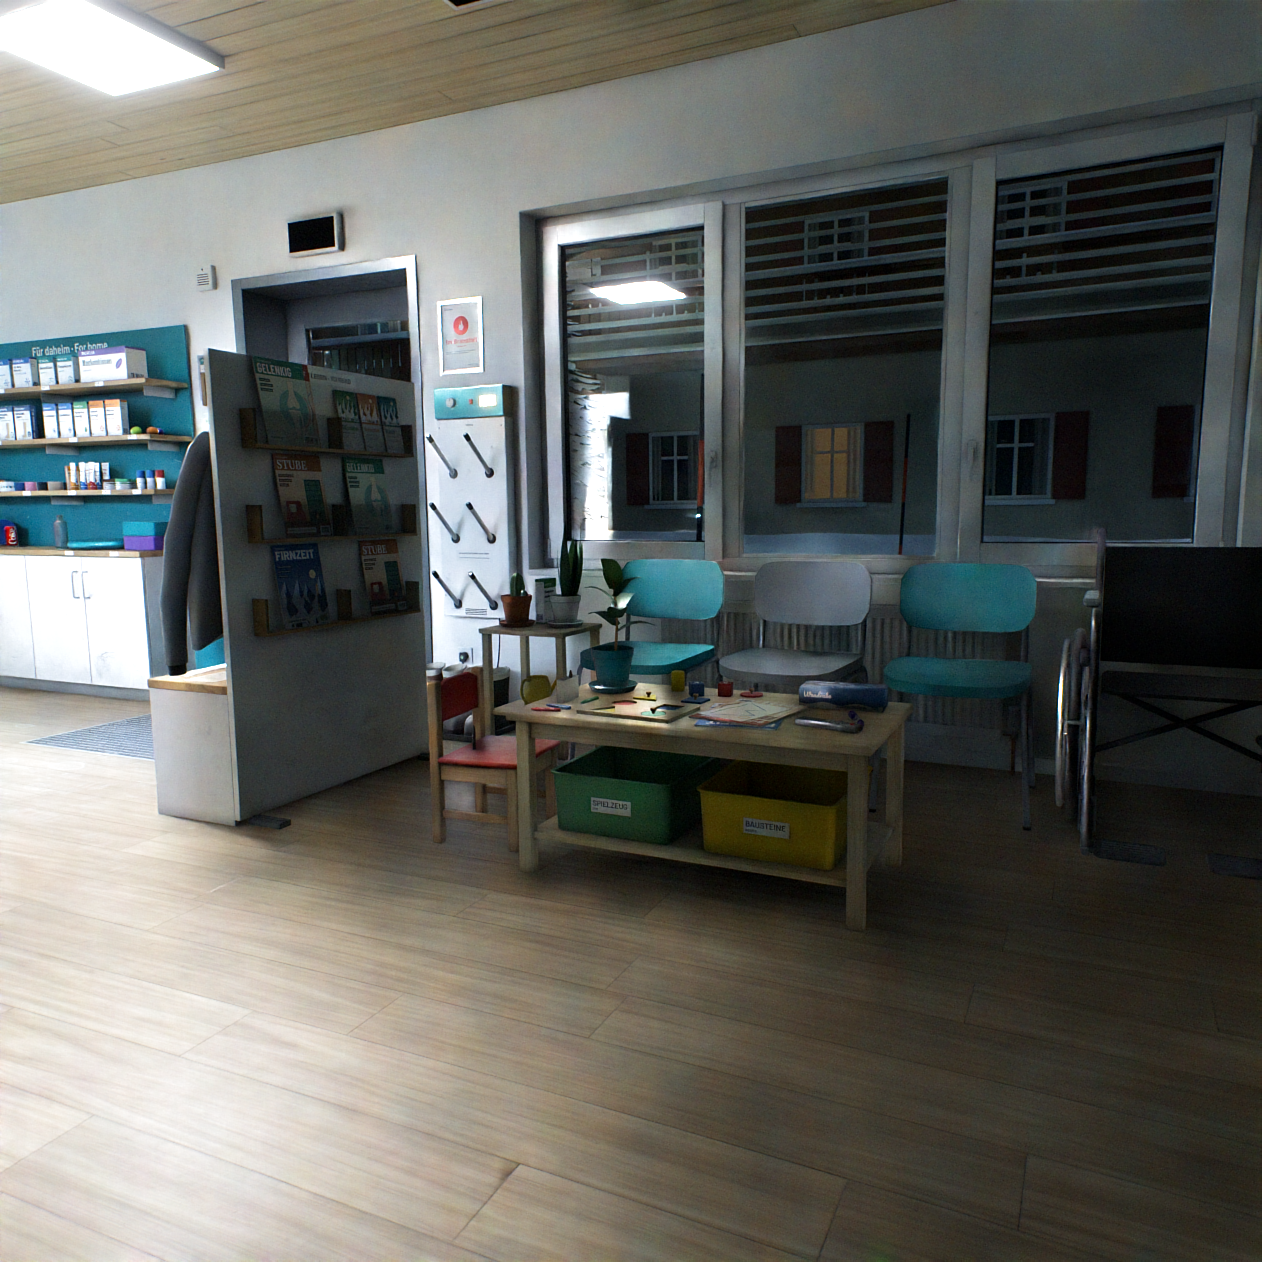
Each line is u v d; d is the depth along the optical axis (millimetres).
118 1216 1470
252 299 5172
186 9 3544
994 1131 1629
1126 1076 1782
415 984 2135
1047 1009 2009
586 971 2181
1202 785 3489
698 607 3932
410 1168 1552
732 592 4159
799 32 3728
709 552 4297
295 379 3299
